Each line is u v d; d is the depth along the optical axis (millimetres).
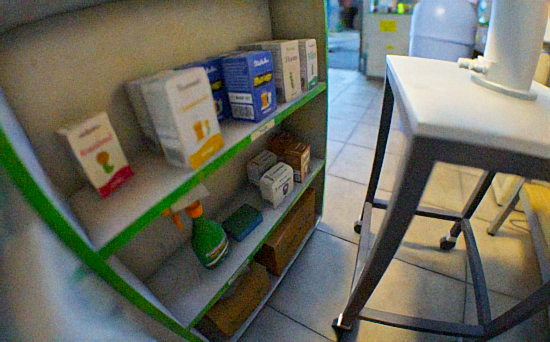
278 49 429
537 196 480
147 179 307
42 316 51
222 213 621
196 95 282
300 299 707
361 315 463
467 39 934
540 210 435
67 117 266
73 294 76
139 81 287
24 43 182
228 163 621
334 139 1580
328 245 878
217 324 490
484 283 429
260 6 542
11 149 116
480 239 727
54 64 227
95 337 62
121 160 295
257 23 554
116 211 254
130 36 309
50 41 211
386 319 440
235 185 674
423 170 203
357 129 1671
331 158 1388
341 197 1095
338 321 553
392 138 1505
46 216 150
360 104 2107
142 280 455
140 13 307
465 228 594
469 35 919
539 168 135
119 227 230
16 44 173
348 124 1758
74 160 251
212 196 599
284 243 686
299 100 504
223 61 374
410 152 200
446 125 168
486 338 325
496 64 231
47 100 234
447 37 975
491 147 157
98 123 251
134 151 381
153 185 292
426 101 213
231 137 381
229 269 472
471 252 520
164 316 306
